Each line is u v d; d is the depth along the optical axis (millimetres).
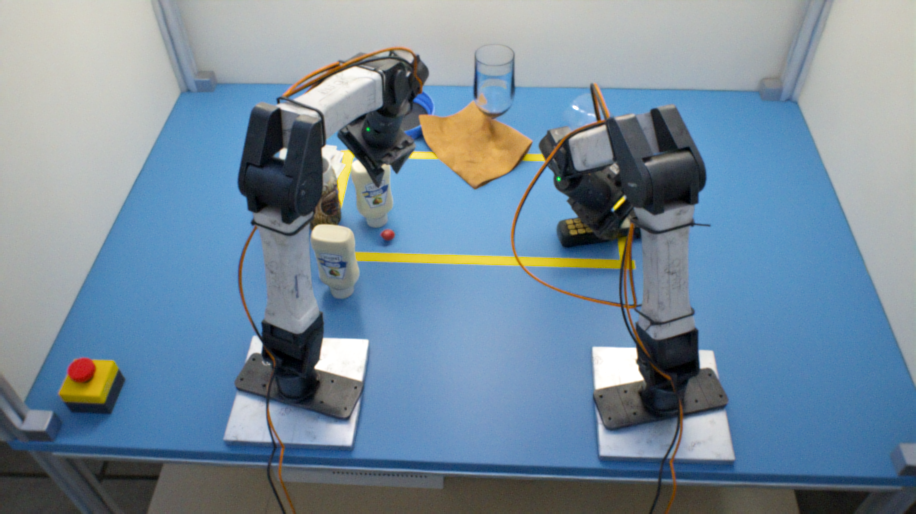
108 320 1337
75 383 1183
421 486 1678
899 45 1279
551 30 1676
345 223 1489
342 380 1208
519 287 1368
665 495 1659
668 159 972
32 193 1233
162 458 1208
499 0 1631
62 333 1319
